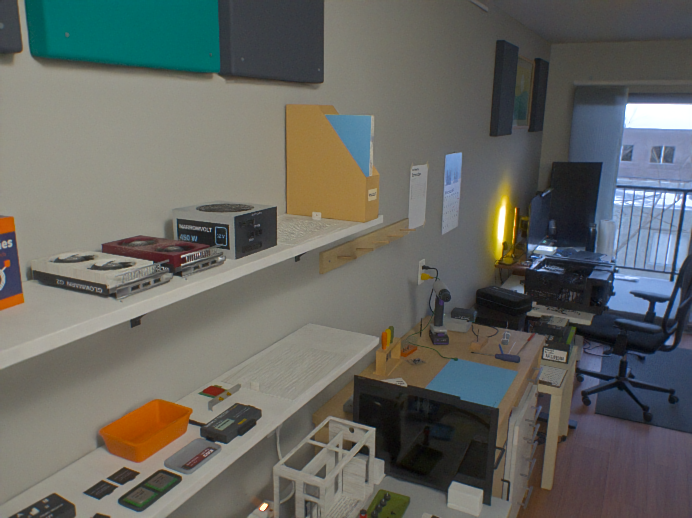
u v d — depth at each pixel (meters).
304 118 1.575
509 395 2.131
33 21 0.924
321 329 1.822
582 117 5.117
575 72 5.139
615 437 3.475
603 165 5.091
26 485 1.041
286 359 1.594
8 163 0.938
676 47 4.768
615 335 3.736
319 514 1.436
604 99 4.976
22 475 1.031
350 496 1.693
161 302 0.931
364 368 2.340
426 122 2.618
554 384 2.870
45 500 0.975
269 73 1.443
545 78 4.845
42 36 0.922
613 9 3.455
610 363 4.501
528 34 4.285
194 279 1.012
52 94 0.991
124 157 1.143
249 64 1.369
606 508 2.845
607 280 3.392
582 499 2.909
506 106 3.731
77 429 1.124
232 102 1.411
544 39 4.863
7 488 1.008
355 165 1.534
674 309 3.528
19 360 0.724
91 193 1.085
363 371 2.305
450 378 2.254
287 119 1.601
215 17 1.247
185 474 1.088
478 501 1.611
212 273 1.051
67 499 1.013
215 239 1.158
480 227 3.733
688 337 5.077
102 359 1.157
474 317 2.712
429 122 2.652
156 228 1.242
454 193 3.108
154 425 1.247
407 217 2.555
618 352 3.626
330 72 1.808
